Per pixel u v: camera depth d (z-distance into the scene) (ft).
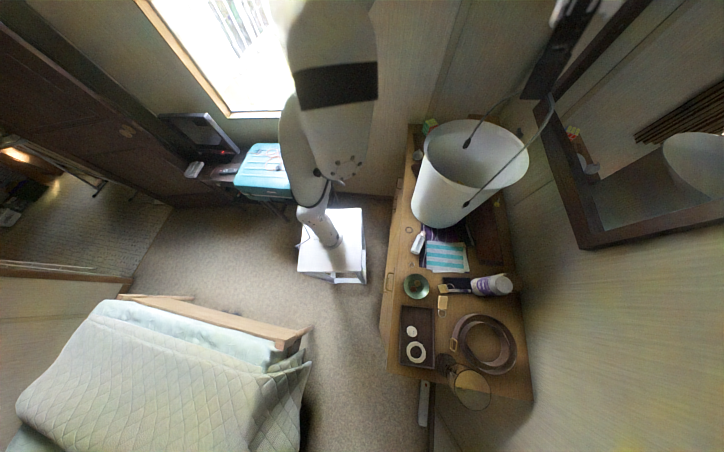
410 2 1.754
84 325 2.893
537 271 1.678
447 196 1.512
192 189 5.276
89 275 4.505
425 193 1.734
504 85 2.291
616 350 1.037
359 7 0.342
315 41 0.359
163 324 2.856
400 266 2.052
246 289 4.976
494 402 1.955
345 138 0.618
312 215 1.573
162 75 2.867
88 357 2.710
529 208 1.871
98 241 6.269
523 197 1.954
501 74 2.186
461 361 1.643
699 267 0.788
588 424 1.109
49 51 2.696
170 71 2.787
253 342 2.617
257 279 5.060
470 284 1.874
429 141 1.558
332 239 2.278
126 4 2.048
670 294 0.863
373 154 3.942
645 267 0.966
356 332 4.296
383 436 3.485
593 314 1.183
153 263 5.632
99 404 2.327
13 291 3.440
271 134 3.826
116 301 3.154
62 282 4.070
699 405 0.733
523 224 1.929
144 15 2.122
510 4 1.646
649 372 0.893
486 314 1.773
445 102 2.641
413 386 3.766
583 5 0.419
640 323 0.955
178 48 2.520
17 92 2.535
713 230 0.762
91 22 2.262
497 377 1.565
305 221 1.607
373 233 5.256
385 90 2.629
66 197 7.523
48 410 2.223
